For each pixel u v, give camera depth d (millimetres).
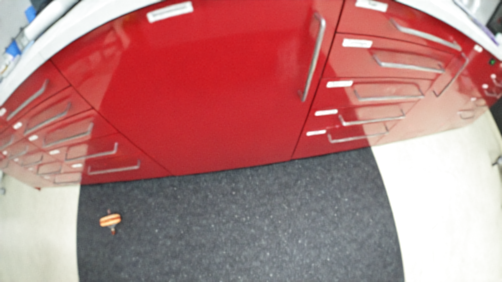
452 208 786
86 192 942
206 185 965
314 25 291
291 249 805
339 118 606
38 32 232
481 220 671
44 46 169
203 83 389
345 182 942
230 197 933
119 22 219
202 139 606
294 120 581
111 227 836
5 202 802
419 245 730
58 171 587
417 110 621
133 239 826
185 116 482
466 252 605
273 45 326
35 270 578
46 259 664
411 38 303
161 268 764
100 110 386
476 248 582
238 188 953
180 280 740
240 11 257
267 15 269
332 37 316
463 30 222
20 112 262
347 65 388
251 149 729
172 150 643
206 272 763
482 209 709
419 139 1039
